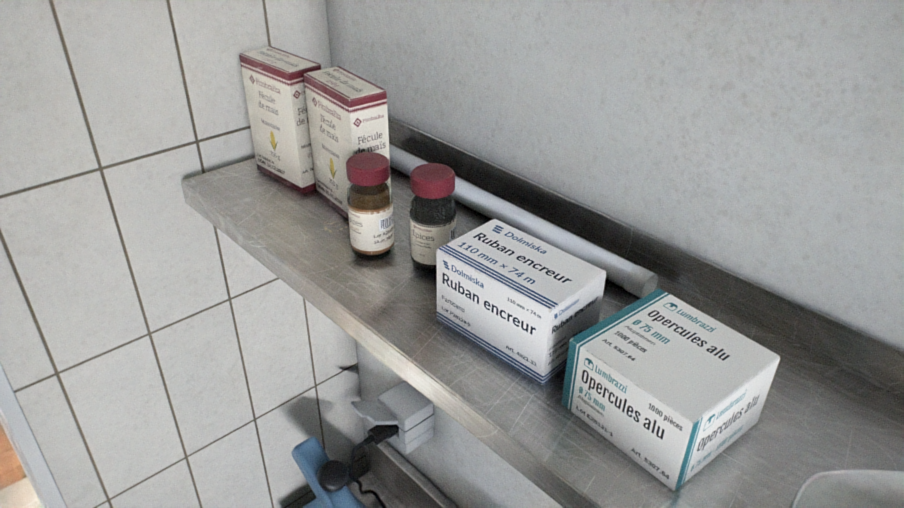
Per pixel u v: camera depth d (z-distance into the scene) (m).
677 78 0.589
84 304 0.874
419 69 0.837
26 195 0.775
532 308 0.521
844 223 0.530
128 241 0.880
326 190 0.785
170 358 0.996
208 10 0.829
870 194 0.508
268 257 0.721
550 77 0.691
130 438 1.006
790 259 0.573
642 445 0.474
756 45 0.529
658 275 0.676
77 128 0.783
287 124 0.775
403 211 0.783
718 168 0.591
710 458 0.484
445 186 0.631
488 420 0.520
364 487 1.341
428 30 0.799
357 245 0.692
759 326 0.613
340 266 0.688
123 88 0.799
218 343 1.044
